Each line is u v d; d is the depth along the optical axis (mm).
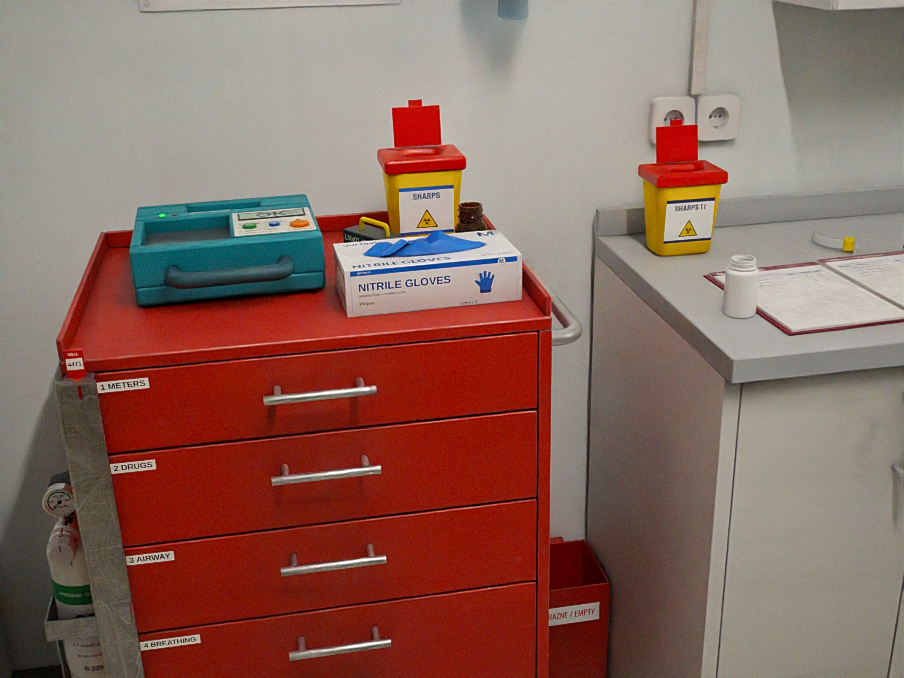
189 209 1641
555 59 1860
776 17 1907
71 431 1318
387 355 1370
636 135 1939
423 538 1483
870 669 1712
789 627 1647
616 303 1887
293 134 1823
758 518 1558
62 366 1295
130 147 1781
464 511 1479
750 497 1541
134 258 1425
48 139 1752
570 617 2072
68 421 1313
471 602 1538
